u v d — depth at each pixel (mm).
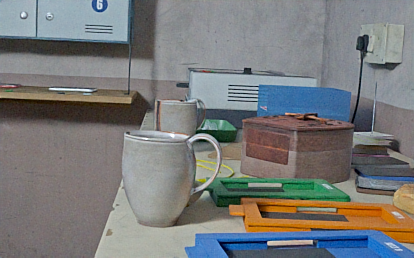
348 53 1739
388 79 1413
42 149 2011
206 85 1518
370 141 1291
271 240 592
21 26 1724
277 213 732
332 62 1906
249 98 1531
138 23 1975
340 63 1817
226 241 581
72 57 1975
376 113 1486
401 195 781
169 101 1109
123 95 1765
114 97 1703
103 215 2057
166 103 1112
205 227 676
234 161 1100
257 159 959
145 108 2016
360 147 1298
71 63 1978
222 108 1531
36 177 2022
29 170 2017
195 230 662
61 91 1800
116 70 1991
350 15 1733
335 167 941
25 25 1725
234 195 766
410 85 1282
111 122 2014
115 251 580
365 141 1290
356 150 1245
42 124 1999
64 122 2003
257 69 2024
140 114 2017
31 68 1971
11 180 2018
